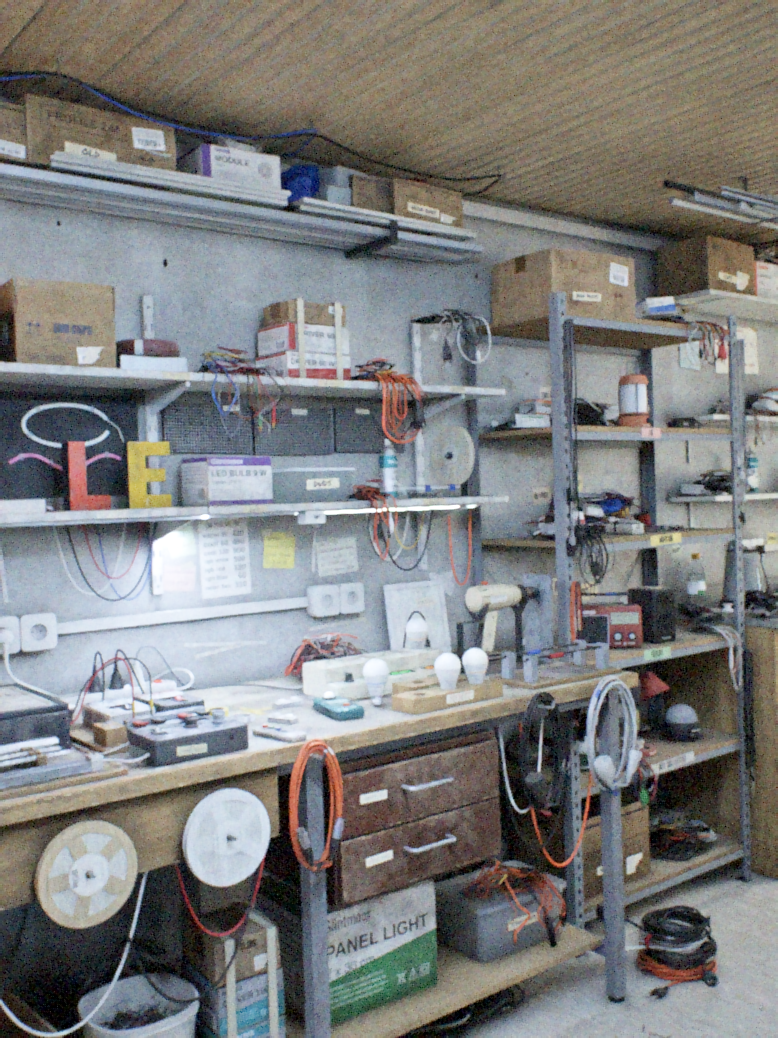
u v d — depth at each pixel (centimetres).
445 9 201.7
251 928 216.8
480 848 237.0
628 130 273.6
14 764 195.1
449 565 322.8
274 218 261.0
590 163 300.0
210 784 196.4
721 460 412.4
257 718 230.0
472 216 328.0
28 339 221.8
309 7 199.2
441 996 245.7
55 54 216.9
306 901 213.7
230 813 195.8
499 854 335.4
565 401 295.9
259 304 280.9
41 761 184.9
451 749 233.6
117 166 233.0
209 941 211.4
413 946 247.2
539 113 259.3
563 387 297.3
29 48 213.8
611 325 311.1
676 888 348.4
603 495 358.7
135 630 258.2
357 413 299.7
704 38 219.8
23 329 221.2
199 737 195.3
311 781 212.6
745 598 365.6
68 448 234.6
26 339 221.6
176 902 264.7
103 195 237.0
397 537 298.8
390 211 284.1
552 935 267.3
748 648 358.4
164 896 262.6
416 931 247.7
